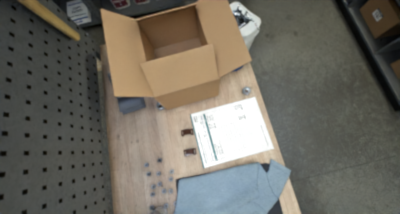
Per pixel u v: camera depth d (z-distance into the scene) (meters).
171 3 1.763
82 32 0.612
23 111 0.347
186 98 0.597
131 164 0.618
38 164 0.352
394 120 1.495
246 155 0.609
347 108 1.538
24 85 0.361
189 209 0.563
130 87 0.462
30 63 0.387
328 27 1.754
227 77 0.689
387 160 1.416
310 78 1.624
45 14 0.399
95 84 0.617
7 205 0.286
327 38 1.723
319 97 1.574
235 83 0.681
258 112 0.647
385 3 1.429
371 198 1.351
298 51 1.700
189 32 0.693
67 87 0.480
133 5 1.776
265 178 0.582
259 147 0.615
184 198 0.575
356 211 1.333
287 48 1.713
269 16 1.817
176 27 0.647
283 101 1.578
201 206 0.564
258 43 1.741
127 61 0.487
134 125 0.654
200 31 0.621
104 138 1.559
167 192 0.590
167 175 0.604
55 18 0.424
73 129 0.466
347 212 1.334
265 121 0.638
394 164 1.406
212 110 0.656
